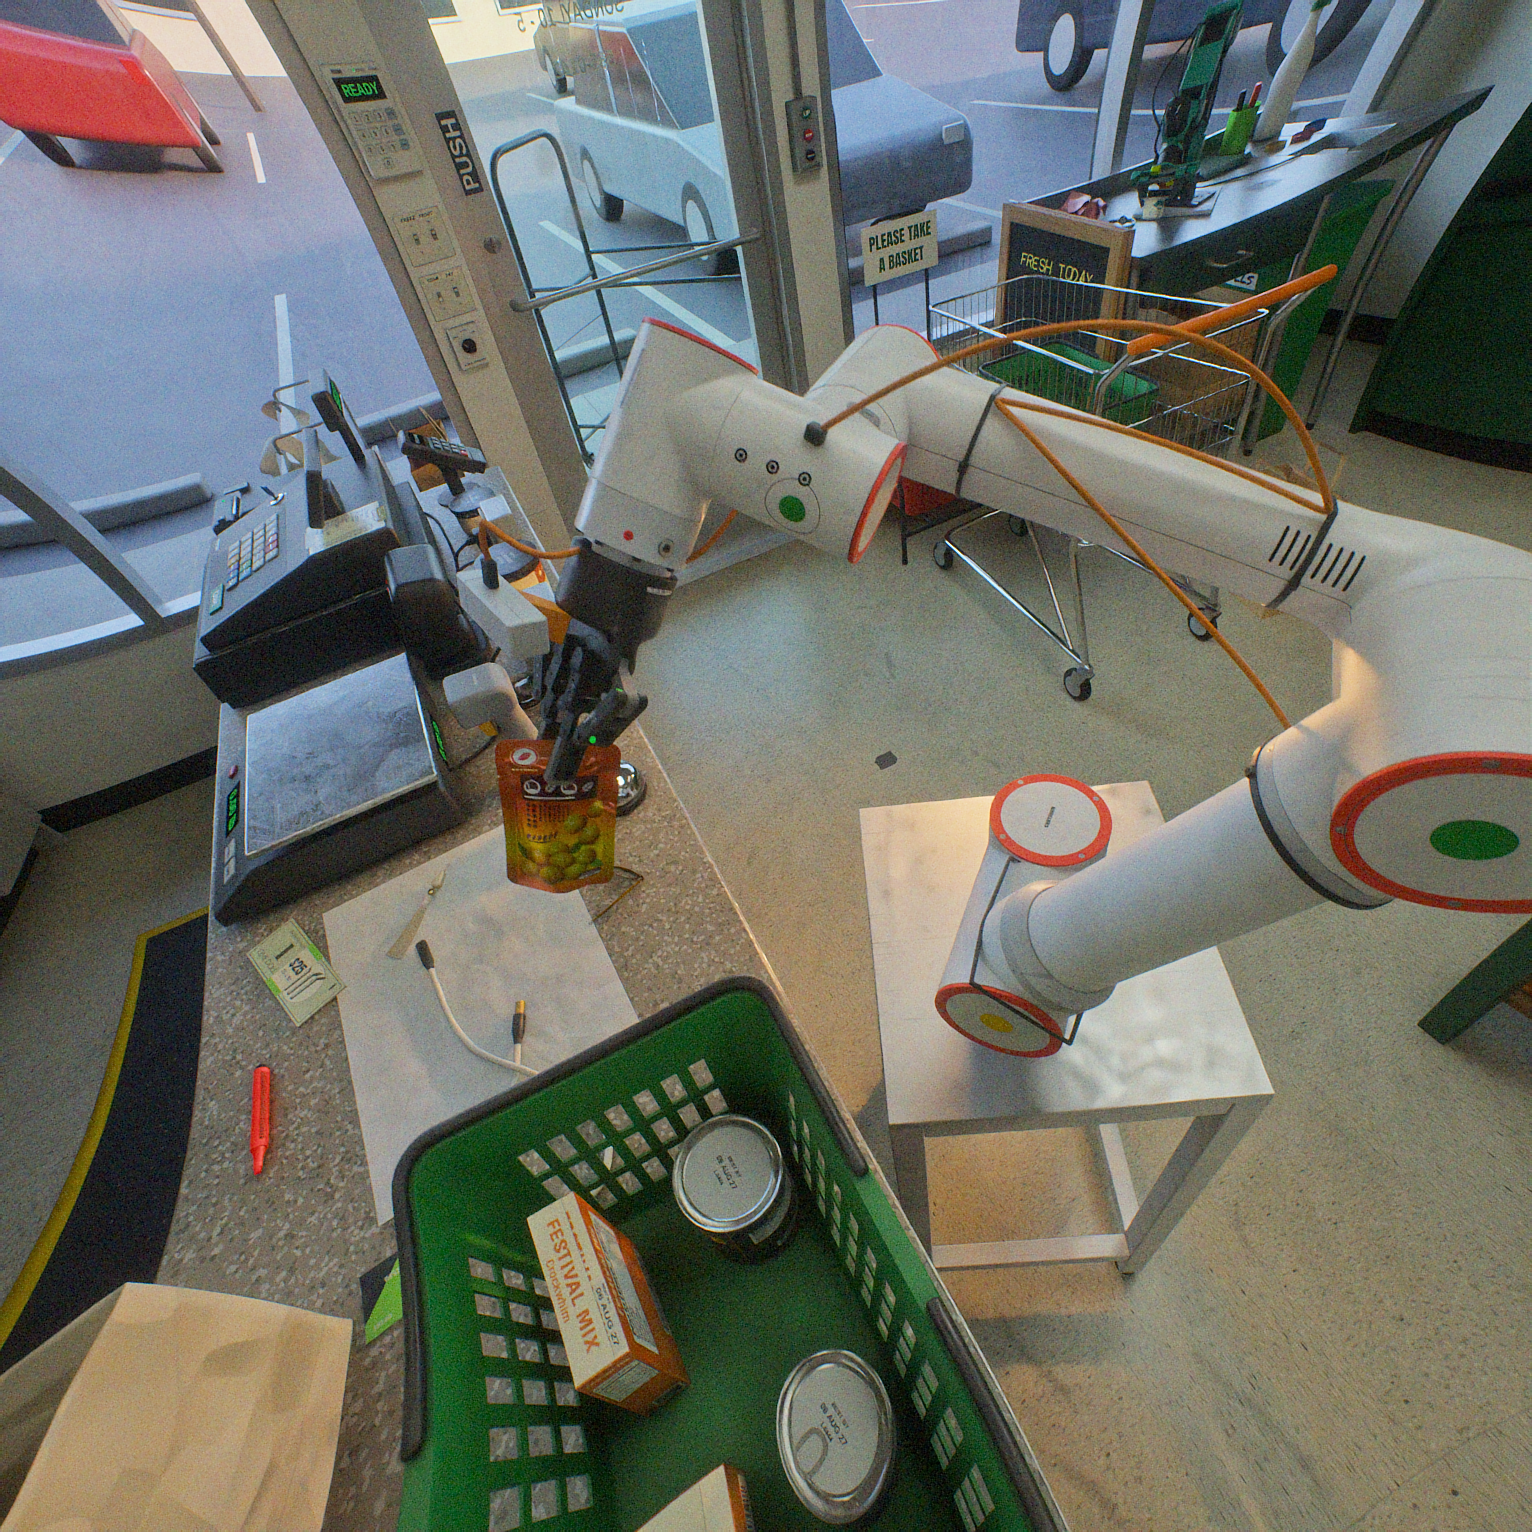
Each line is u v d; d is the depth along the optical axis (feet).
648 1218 2.388
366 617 4.504
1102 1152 4.667
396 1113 2.732
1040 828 2.646
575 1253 1.843
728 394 1.618
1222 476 1.668
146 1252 5.444
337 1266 2.427
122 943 7.325
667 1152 2.295
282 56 6.080
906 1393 1.962
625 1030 2.001
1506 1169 4.722
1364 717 1.398
